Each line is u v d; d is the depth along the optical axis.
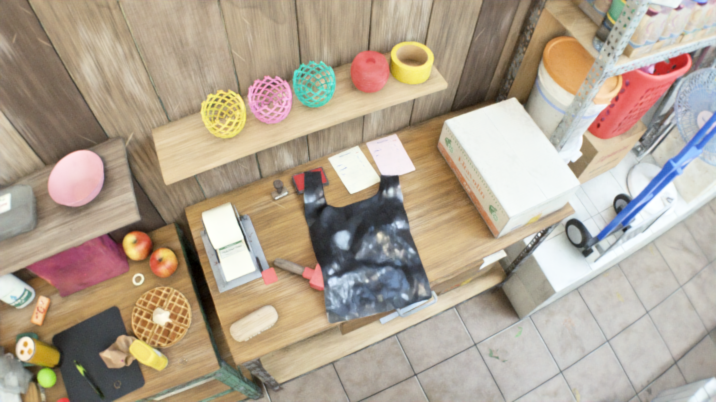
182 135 1.028
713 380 1.500
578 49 1.376
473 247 1.316
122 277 1.294
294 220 1.344
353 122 1.370
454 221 1.355
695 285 2.101
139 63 0.868
